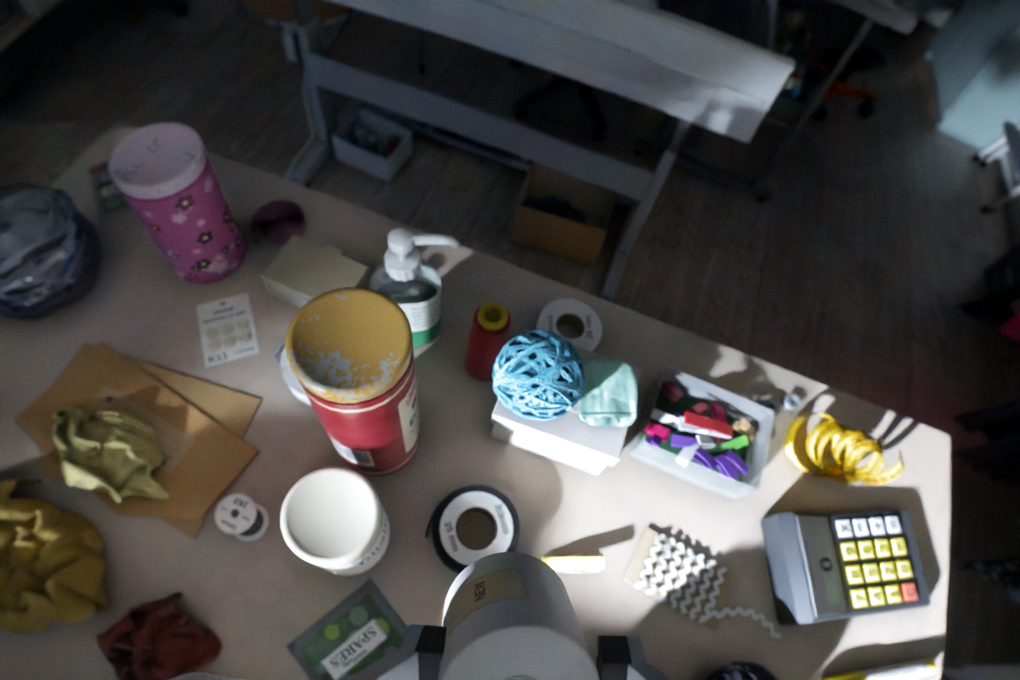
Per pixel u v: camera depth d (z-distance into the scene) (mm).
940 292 1893
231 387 557
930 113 2431
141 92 1829
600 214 1792
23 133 1686
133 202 486
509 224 1760
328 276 591
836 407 642
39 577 420
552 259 1719
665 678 161
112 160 477
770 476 591
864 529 552
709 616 510
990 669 1110
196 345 572
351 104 1831
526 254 1714
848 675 490
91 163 663
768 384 644
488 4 951
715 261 1803
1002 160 2173
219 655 446
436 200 1765
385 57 2057
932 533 583
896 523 561
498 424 521
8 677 401
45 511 443
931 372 1720
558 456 554
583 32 938
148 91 1835
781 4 1698
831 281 1836
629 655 173
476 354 544
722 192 1957
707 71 919
